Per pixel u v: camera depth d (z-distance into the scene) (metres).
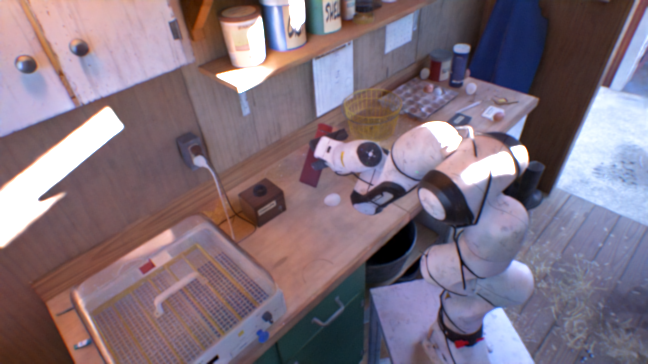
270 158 1.535
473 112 1.750
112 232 1.206
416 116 1.757
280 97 1.451
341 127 1.730
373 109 1.825
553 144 2.376
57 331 1.224
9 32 0.654
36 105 0.728
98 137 1.050
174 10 0.848
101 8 0.732
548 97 2.258
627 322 1.880
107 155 1.089
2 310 1.074
